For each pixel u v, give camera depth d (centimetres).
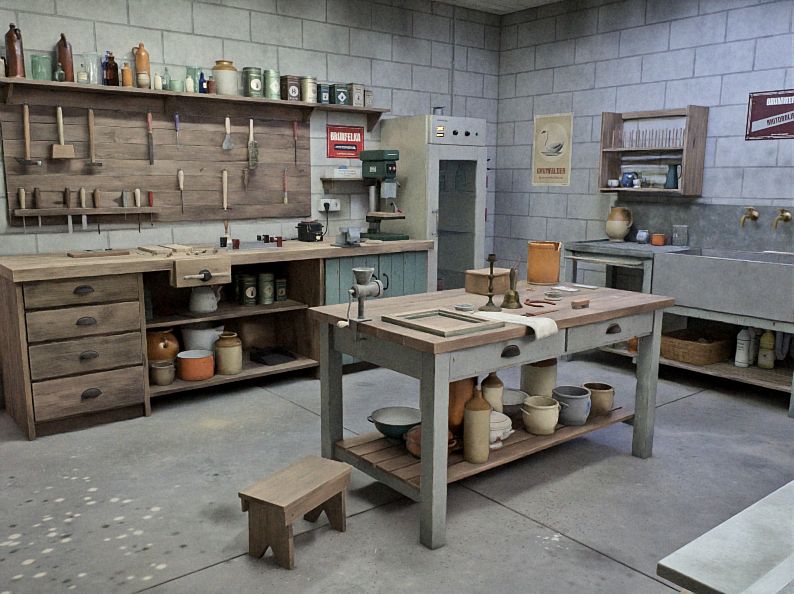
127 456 336.1
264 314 496.9
